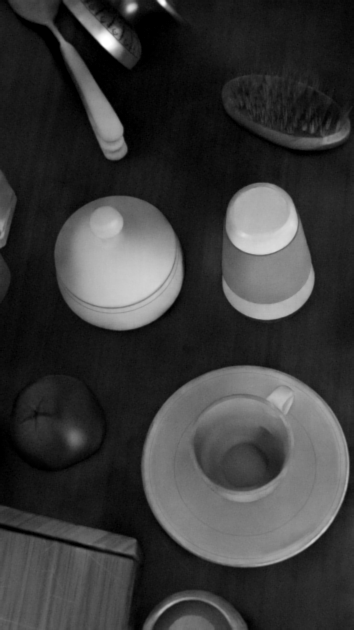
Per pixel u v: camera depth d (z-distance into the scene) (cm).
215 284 82.3
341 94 87.6
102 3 84.9
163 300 77.0
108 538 70.0
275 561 72.2
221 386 77.6
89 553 69.1
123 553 70.4
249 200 72.7
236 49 90.2
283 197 72.4
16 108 90.1
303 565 73.8
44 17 91.9
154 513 74.2
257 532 73.8
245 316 80.7
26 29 93.1
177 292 78.2
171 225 84.6
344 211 83.6
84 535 69.2
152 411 79.0
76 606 67.7
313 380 78.7
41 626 66.2
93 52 91.5
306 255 76.2
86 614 67.9
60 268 76.5
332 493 73.7
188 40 91.0
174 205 85.2
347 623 72.1
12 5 92.1
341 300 80.8
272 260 73.1
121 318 76.7
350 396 78.0
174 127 87.9
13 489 77.7
